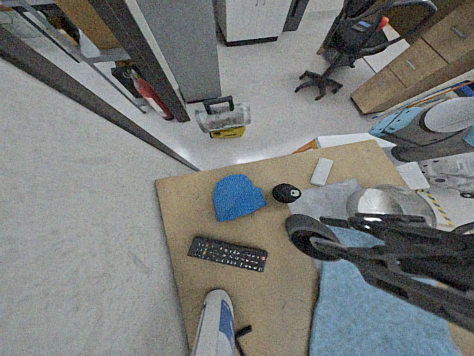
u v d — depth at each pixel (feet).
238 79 4.387
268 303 0.625
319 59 4.747
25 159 0.321
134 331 0.429
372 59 4.821
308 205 0.752
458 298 0.217
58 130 0.413
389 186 0.676
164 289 0.620
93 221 0.422
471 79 2.382
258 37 4.602
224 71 4.466
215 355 0.373
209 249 0.628
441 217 3.327
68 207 0.372
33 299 0.265
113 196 0.524
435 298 0.225
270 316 0.612
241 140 3.768
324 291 0.621
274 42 4.927
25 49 0.375
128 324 0.419
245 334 0.576
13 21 3.880
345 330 0.592
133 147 0.762
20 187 0.299
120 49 2.387
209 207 0.738
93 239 0.405
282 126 3.933
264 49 4.810
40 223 0.310
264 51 4.782
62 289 0.308
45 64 0.415
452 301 0.216
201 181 0.777
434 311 0.235
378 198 0.733
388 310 0.605
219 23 4.663
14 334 0.234
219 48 4.761
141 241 0.584
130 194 0.616
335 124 4.004
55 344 0.273
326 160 0.801
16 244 0.268
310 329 0.603
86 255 0.374
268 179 0.791
